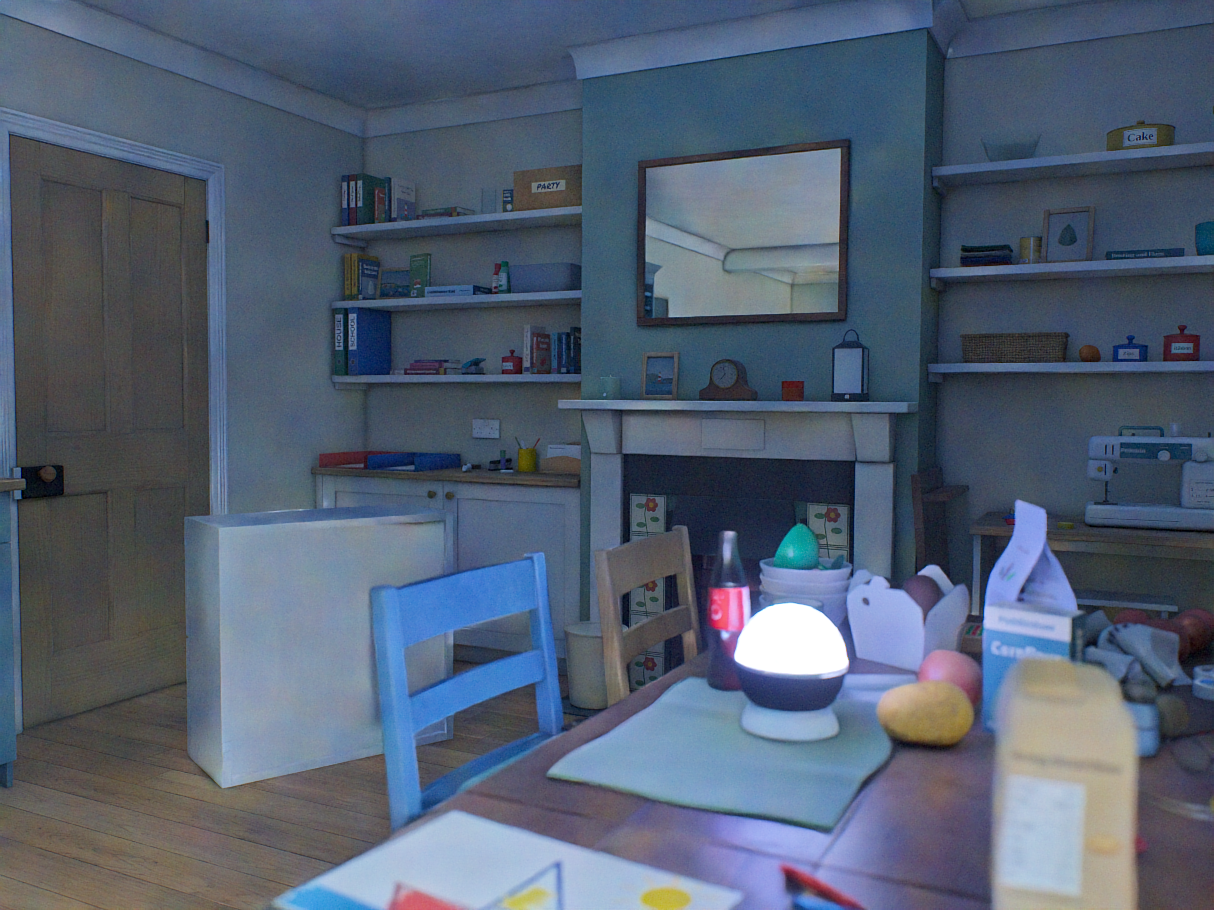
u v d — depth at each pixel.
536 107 4.562
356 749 3.315
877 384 3.610
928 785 1.062
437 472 4.489
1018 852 0.652
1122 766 0.633
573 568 4.193
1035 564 1.334
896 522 3.601
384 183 4.896
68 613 3.701
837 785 1.051
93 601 3.789
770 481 3.773
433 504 4.489
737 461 3.826
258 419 4.462
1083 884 0.641
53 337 3.619
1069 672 0.699
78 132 3.650
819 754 1.148
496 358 4.728
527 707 3.865
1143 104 3.525
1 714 2.995
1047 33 3.633
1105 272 3.478
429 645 3.456
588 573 4.154
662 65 3.905
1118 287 3.583
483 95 4.596
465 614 1.482
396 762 1.312
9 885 2.436
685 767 1.104
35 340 3.549
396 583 3.374
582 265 4.106
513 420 4.702
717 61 3.819
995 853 0.662
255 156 4.404
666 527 3.966
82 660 3.745
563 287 4.321
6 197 3.434
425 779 3.131
